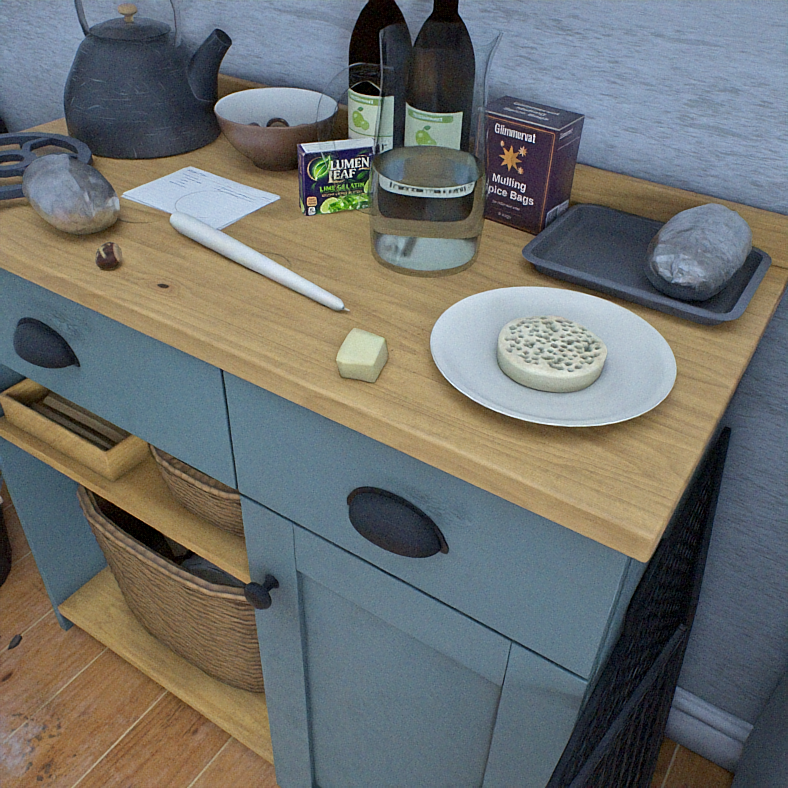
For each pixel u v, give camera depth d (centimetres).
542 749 73.0
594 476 55.3
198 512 99.5
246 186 92.2
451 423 59.4
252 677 123.7
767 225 79.2
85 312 78.4
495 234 84.7
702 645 118.4
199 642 121.9
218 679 128.2
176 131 97.6
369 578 74.5
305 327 69.2
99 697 134.2
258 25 105.4
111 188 80.9
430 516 64.5
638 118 84.2
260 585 83.0
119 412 85.2
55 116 139.7
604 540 53.4
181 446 81.5
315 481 71.2
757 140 78.9
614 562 55.7
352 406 61.0
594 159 89.2
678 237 71.9
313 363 64.9
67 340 83.4
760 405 93.3
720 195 83.6
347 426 62.7
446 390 62.6
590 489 54.3
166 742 128.4
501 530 60.6
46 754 126.2
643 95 82.7
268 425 70.8
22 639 142.6
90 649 141.5
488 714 76.6
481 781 84.2
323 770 107.0
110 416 86.8
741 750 123.0
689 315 71.2
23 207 86.3
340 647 86.4
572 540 56.9
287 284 73.5
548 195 81.5
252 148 91.7
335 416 62.8
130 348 77.1
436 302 73.2
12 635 143.2
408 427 58.9
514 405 59.6
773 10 72.6
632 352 65.9
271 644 93.8
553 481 54.8
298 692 96.6
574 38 83.7
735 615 111.9
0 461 118.4
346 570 76.0
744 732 121.3
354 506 67.3
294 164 96.1
